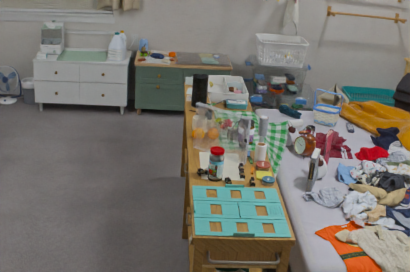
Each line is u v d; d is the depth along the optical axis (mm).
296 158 3354
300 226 2675
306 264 2432
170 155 4587
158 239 3490
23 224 3503
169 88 5195
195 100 3528
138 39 5456
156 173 4287
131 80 5624
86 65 5038
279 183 3106
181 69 5126
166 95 5229
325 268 2378
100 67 5053
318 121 3860
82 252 3295
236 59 5588
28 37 5384
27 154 4406
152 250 3377
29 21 5319
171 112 5443
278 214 2440
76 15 5300
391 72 5717
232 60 5591
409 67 5452
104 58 5136
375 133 3750
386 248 2472
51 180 4058
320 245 2527
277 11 5407
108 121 5134
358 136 3733
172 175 4277
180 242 3478
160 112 5423
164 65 5096
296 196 2932
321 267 2380
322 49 5585
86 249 3327
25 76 5545
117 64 5048
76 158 4412
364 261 2411
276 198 2568
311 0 5375
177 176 4268
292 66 5161
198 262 2305
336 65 5661
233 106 3579
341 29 5507
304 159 3349
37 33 5373
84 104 5190
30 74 5540
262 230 2316
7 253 3205
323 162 3049
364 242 2531
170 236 3530
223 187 2629
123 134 4896
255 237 2276
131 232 3536
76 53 5238
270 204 2515
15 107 5287
